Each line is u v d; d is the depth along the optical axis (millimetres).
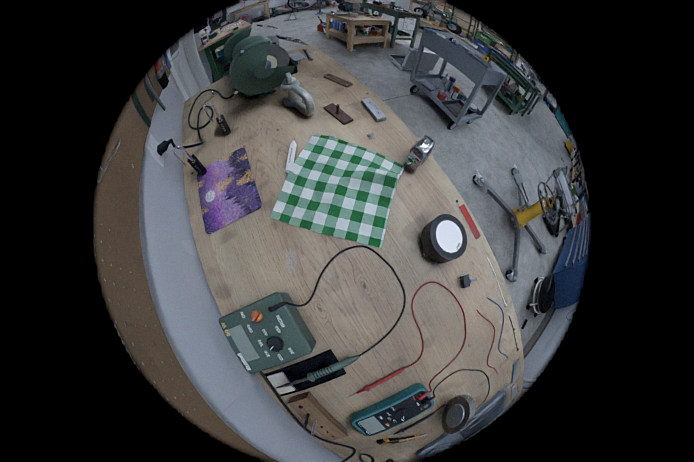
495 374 345
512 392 292
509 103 1744
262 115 553
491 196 1434
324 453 270
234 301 408
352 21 1541
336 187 472
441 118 1727
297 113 553
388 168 501
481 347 379
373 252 446
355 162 503
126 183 195
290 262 437
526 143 1776
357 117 550
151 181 326
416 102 1774
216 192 475
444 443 236
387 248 449
